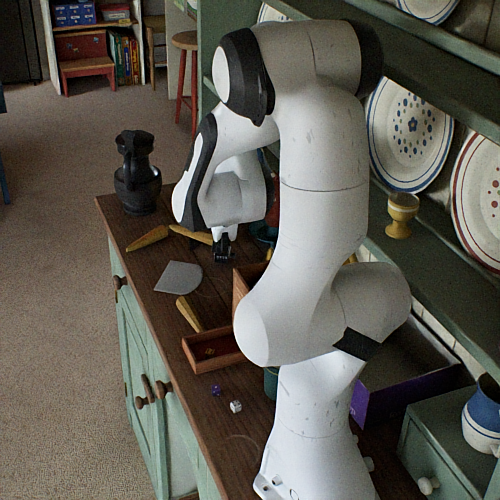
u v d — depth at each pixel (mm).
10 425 2292
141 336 1683
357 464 1001
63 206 3513
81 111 4568
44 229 3325
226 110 997
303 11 1142
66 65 4711
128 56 4866
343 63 807
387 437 1156
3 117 4464
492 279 972
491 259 992
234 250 1625
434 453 1005
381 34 1037
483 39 981
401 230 1070
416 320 1274
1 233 3289
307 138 763
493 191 997
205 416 1189
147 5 5053
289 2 1191
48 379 2474
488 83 864
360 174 785
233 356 1285
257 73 781
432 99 849
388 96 1203
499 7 939
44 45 4939
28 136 4223
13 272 3023
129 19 4696
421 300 962
